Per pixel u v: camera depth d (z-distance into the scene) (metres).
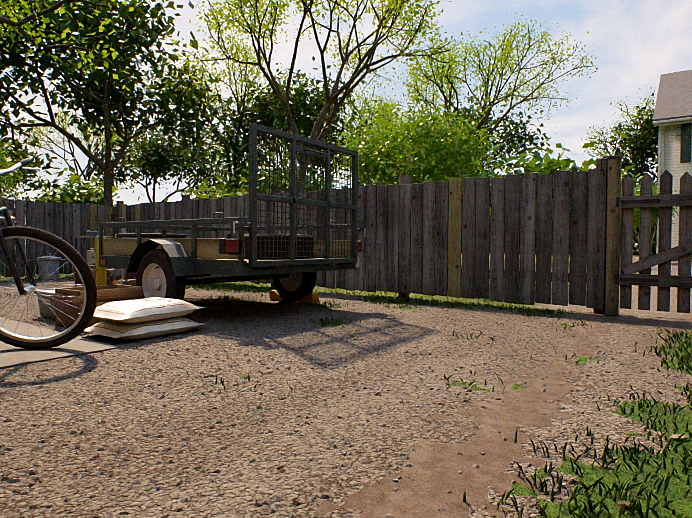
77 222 8.041
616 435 1.461
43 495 1.086
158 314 2.902
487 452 1.338
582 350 2.647
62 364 2.266
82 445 1.361
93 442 1.382
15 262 7.320
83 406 1.684
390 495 1.105
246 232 6.537
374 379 2.065
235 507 1.049
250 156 3.218
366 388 1.933
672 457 1.256
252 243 3.221
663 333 3.184
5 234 2.345
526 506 1.058
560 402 1.766
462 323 3.556
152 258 3.578
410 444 1.386
